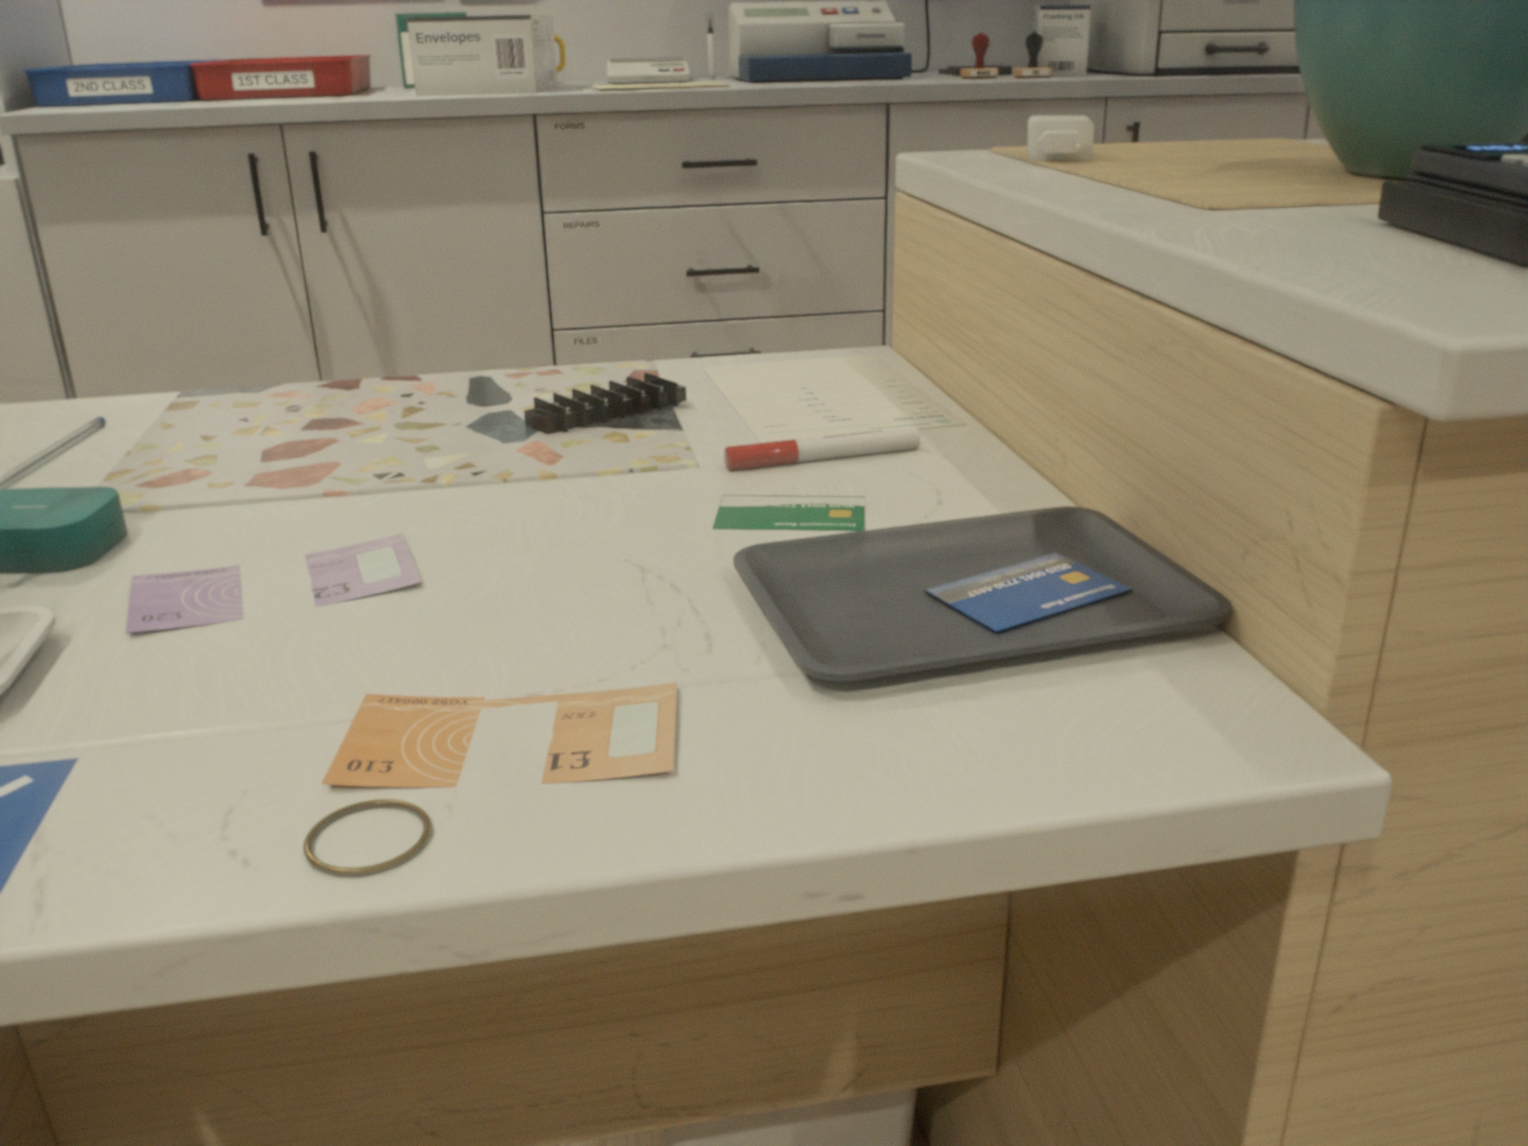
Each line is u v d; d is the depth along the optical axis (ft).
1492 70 2.414
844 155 7.139
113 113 6.318
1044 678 1.786
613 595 2.070
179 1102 2.800
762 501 2.460
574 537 2.306
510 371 3.378
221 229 6.685
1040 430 2.582
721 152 7.009
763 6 7.654
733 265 7.266
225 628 1.982
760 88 6.853
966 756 1.602
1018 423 2.699
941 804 1.506
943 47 8.574
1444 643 1.684
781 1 8.270
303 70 6.830
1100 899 2.491
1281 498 1.746
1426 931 1.896
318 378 7.082
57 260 6.593
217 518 2.430
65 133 6.371
